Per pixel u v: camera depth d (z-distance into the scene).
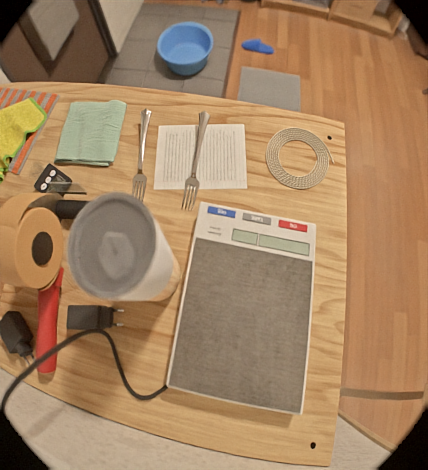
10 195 0.436
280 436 0.318
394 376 1.063
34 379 0.342
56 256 0.327
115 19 1.571
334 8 1.673
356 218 1.302
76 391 0.338
